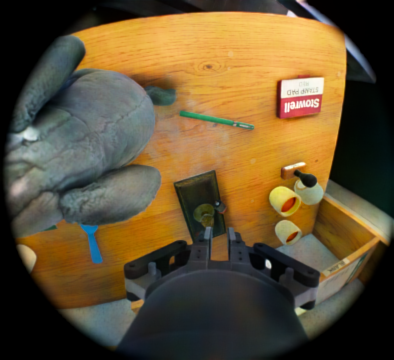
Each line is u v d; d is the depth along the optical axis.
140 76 0.253
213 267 0.114
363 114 0.607
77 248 0.350
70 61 0.105
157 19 0.225
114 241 0.368
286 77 0.316
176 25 0.235
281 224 0.475
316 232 0.556
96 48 0.219
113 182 0.127
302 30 0.282
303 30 0.283
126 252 0.390
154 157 0.313
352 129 0.674
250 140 0.353
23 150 0.086
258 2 0.651
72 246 0.344
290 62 0.305
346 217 0.430
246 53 0.278
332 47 0.311
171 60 0.255
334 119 0.393
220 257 0.491
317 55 0.311
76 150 0.114
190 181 0.315
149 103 0.220
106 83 0.169
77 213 0.108
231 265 0.107
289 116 0.337
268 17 0.260
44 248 0.327
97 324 0.396
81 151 0.117
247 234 0.480
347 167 0.742
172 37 0.241
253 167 0.385
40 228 0.105
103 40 0.217
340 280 0.345
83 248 0.354
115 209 0.122
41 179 0.093
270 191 0.432
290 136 0.377
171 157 0.322
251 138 0.352
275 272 0.120
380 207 0.612
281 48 0.289
